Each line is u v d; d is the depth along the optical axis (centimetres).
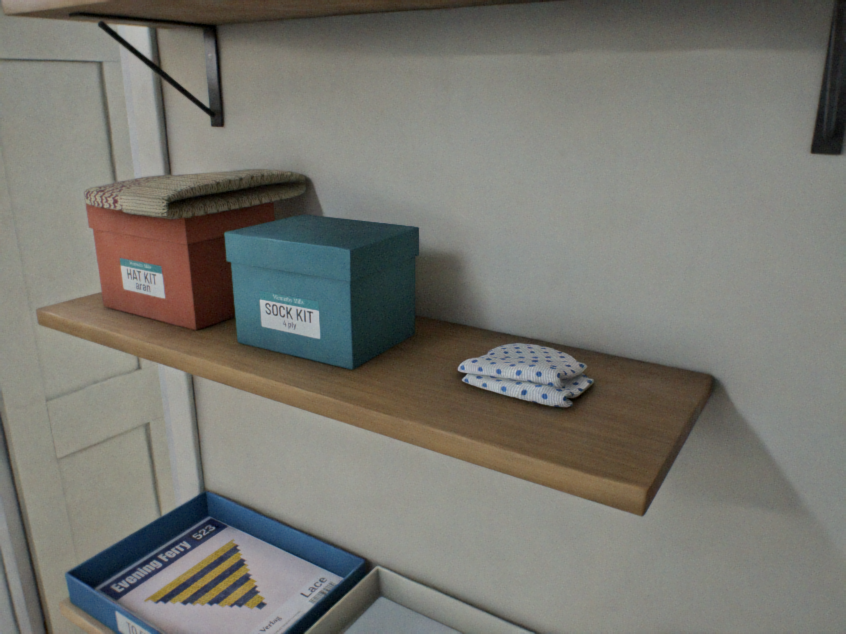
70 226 184.9
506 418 56.0
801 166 56.7
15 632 195.7
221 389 106.5
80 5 67.4
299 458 100.8
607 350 70.3
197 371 69.0
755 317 61.7
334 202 84.6
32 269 178.8
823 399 60.4
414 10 72.0
